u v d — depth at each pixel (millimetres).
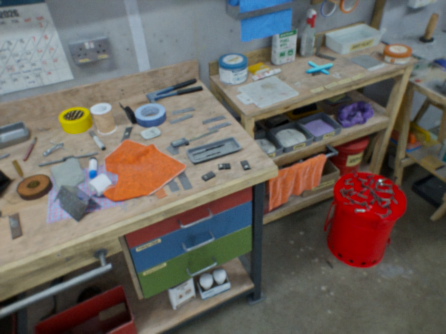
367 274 1989
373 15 2088
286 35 1805
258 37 1604
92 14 1467
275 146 1897
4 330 1865
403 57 1800
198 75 1797
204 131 1484
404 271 1998
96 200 1216
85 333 1655
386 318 1816
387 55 1827
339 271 2006
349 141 2169
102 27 1508
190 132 1482
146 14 1552
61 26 1446
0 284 1088
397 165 2352
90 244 1119
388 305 1862
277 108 1647
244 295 1805
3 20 1360
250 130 1646
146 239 1257
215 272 1715
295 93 1664
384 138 2143
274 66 1881
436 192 2407
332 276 1985
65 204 1189
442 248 2100
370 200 1835
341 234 1950
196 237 1370
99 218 1159
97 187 1194
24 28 1397
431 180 2474
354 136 2016
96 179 1207
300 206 2184
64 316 1615
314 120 2059
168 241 1313
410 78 2042
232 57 1762
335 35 2025
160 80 1725
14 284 1110
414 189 2401
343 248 1990
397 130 2249
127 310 1720
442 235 2164
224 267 1864
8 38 1395
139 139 1460
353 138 2023
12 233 1122
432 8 2154
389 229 1866
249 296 1909
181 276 1467
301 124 1972
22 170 1348
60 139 1480
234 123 1518
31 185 1246
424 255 2068
